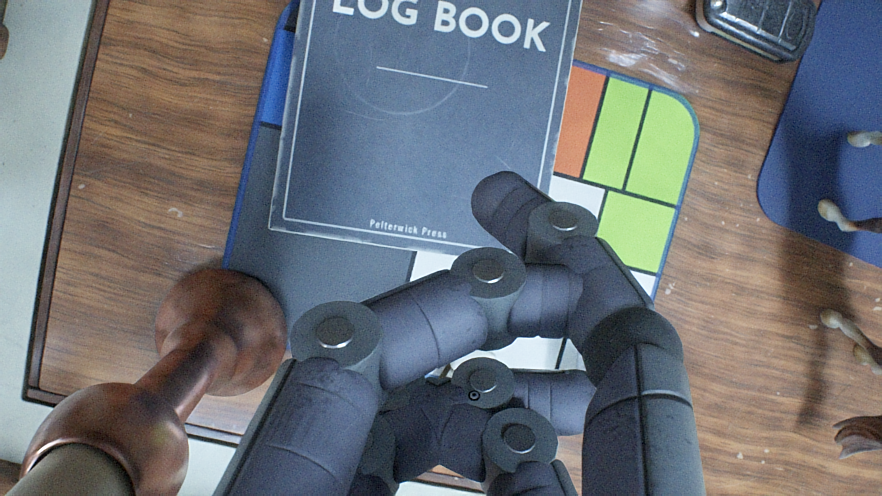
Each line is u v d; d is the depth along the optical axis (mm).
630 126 357
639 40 352
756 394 393
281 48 328
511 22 325
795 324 390
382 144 326
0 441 340
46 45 315
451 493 377
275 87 331
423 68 323
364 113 322
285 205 324
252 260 342
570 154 355
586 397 177
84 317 337
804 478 407
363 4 315
